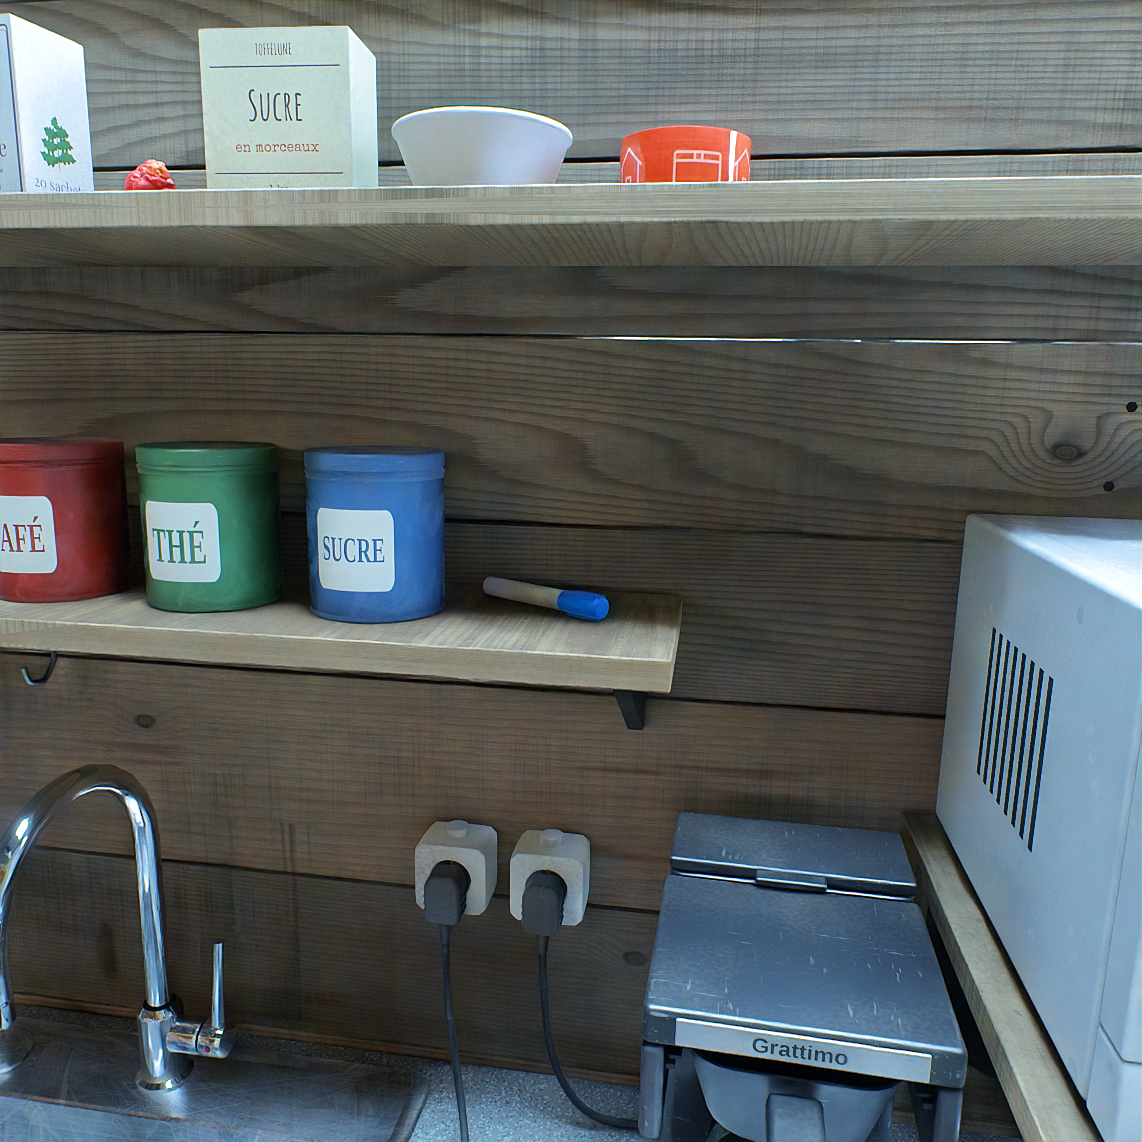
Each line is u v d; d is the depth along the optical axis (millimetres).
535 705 846
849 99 709
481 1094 888
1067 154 693
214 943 858
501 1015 914
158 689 906
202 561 698
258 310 814
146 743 920
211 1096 876
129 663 905
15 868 675
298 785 902
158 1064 877
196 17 775
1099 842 453
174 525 692
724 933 603
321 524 680
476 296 782
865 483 760
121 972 978
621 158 651
